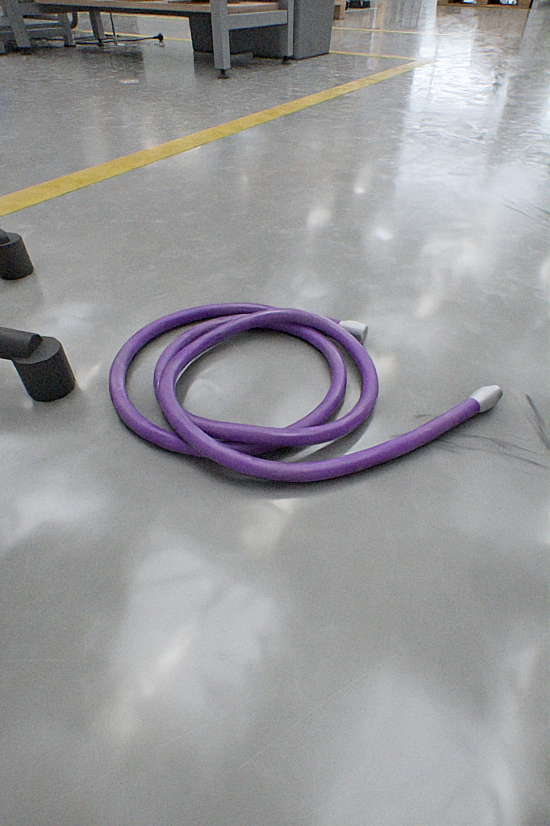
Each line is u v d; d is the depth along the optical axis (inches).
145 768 9.11
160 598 11.59
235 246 26.57
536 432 15.94
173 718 9.73
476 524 13.24
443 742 9.47
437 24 149.41
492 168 37.82
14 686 10.14
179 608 11.41
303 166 37.74
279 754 9.30
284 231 28.18
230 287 23.09
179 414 14.63
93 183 34.23
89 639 10.86
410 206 31.43
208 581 11.93
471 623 11.21
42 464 14.70
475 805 8.75
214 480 14.30
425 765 9.19
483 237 27.80
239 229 28.33
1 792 8.83
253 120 49.31
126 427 15.93
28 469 14.55
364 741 9.47
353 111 53.11
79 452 15.08
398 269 24.68
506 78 71.36
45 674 10.31
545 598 11.68
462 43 107.91
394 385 17.69
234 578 11.99
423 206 31.45
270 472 13.69
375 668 10.47
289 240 27.23
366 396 16.21
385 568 12.23
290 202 31.76
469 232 28.33
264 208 30.91
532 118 51.34
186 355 17.70
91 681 10.22
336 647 10.78
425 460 14.97
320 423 15.60
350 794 8.85
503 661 10.60
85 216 29.61
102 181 34.58
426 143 43.27
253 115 51.04
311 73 73.17
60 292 22.58
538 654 10.71
